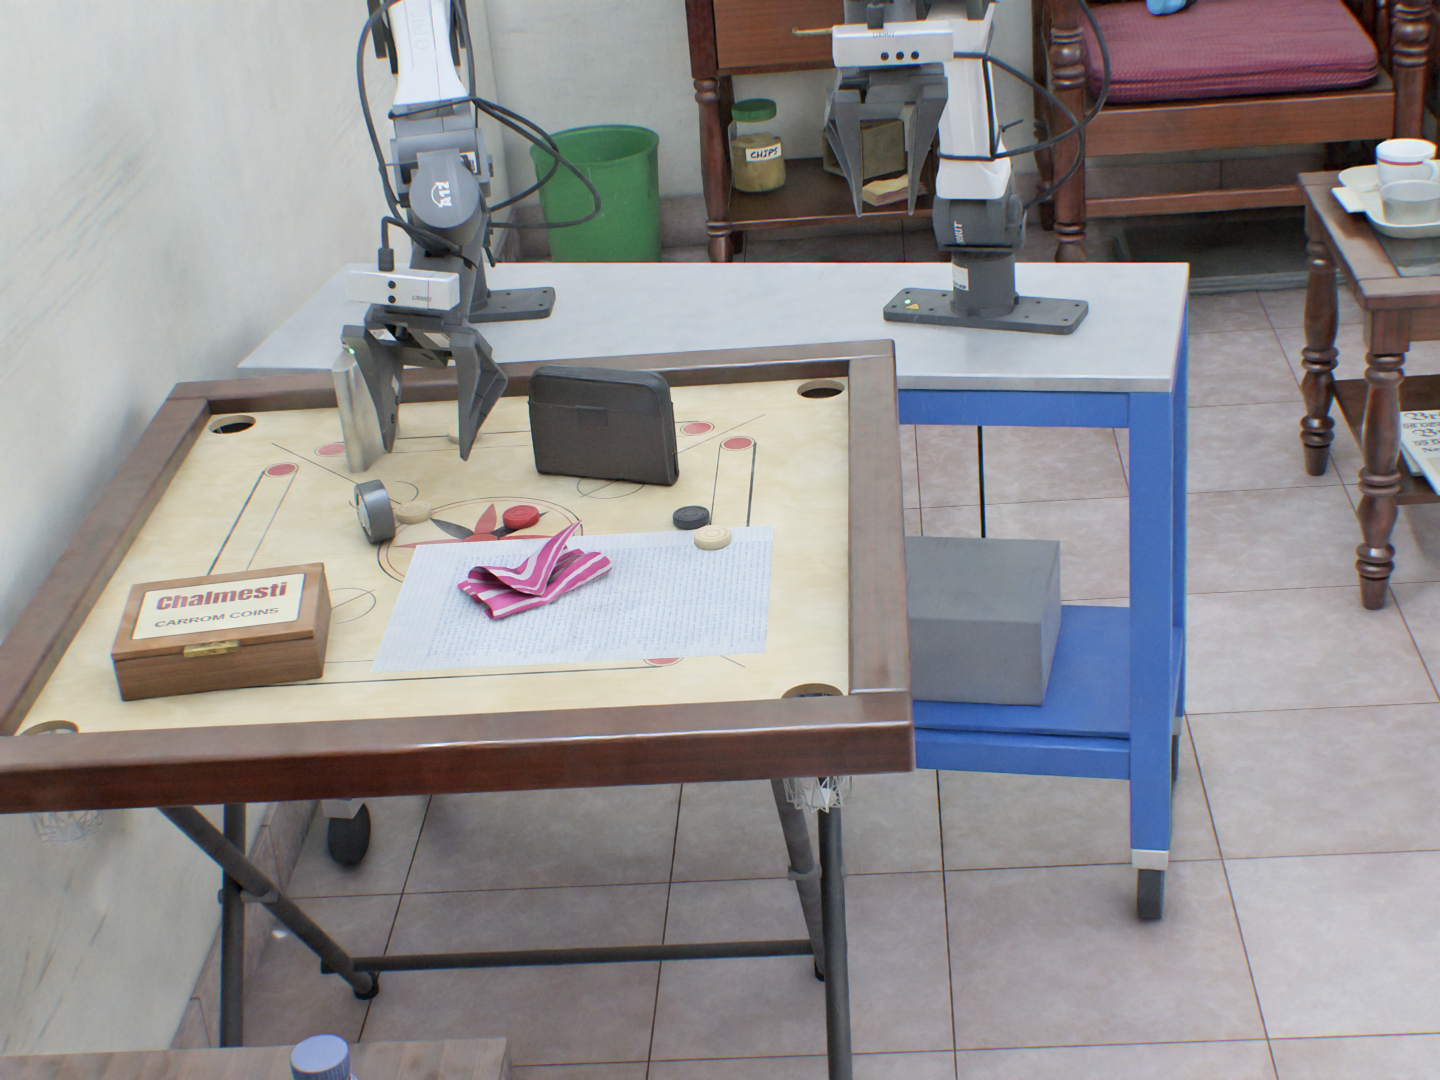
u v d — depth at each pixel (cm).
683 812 266.6
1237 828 254.2
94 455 207.8
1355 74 361.7
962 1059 223.3
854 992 234.1
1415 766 262.1
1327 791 259.1
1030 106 430.4
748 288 242.6
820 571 178.0
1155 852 236.0
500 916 251.2
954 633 236.6
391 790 157.6
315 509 196.4
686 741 154.6
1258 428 347.6
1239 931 237.6
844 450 197.9
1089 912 242.7
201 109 245.7
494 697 164.8
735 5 378.7
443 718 159.0
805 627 170.2
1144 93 364.5
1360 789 258.9
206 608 172.1
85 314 207.4
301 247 284.2
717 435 203.1
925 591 241.7
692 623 172.2
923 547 250.8
